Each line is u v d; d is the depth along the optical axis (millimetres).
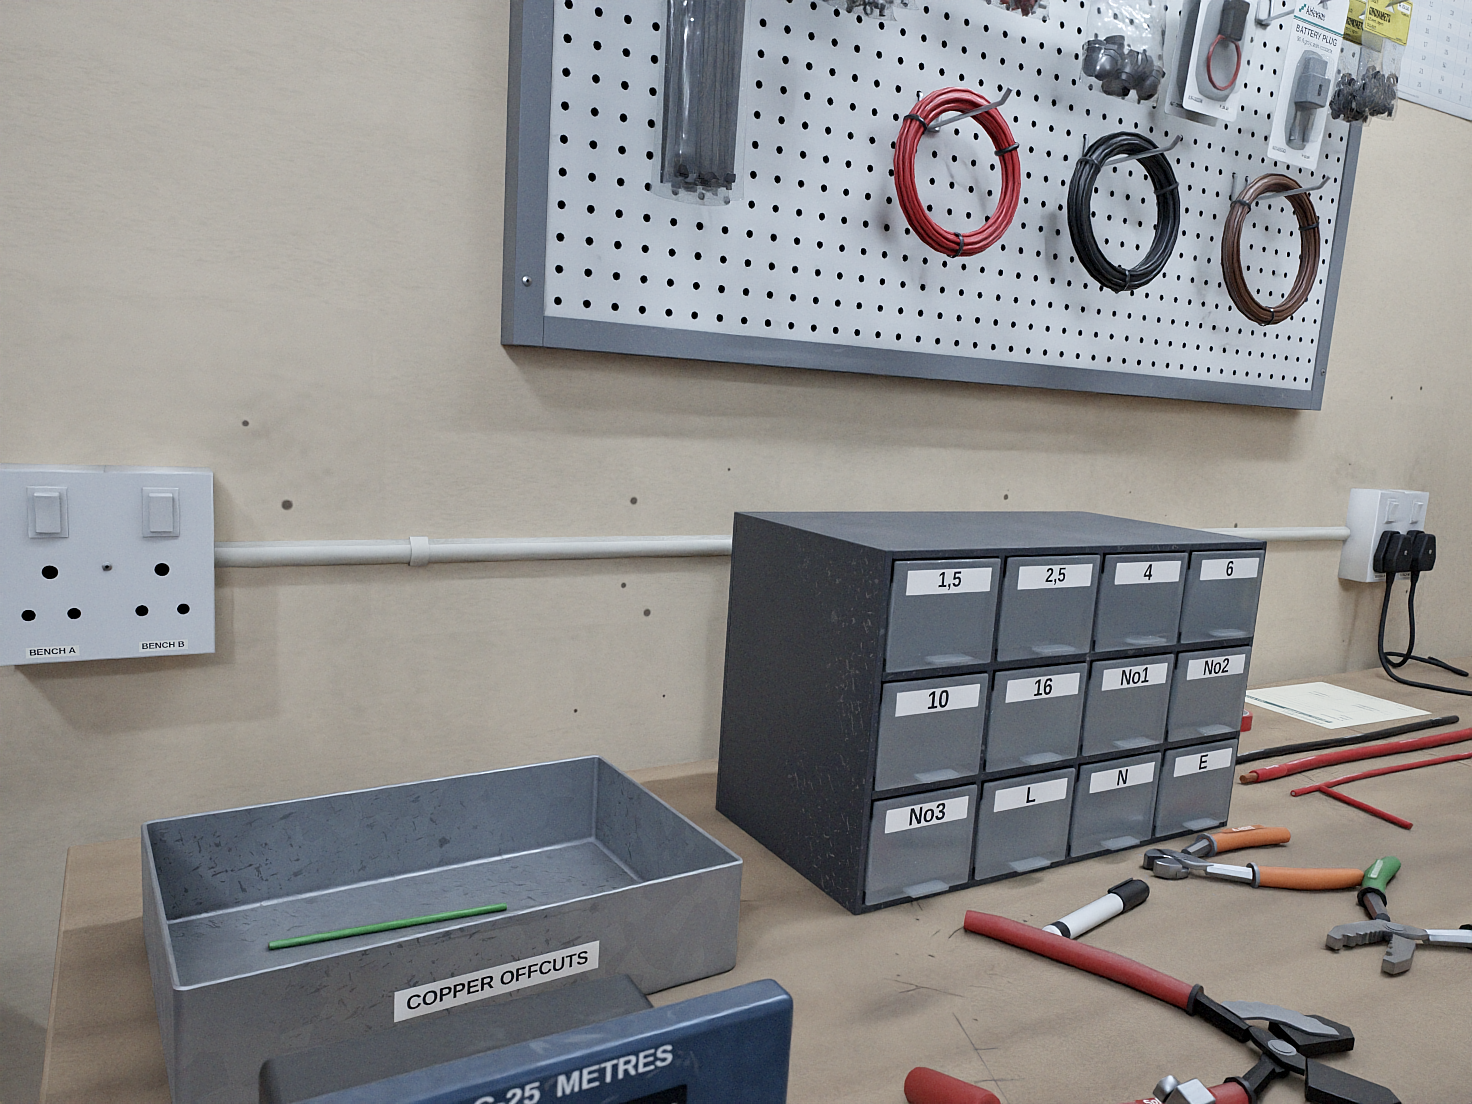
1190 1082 385
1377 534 1485
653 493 952
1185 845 860
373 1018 509
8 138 678
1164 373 1224
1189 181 1192
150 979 583
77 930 628
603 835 777
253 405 776
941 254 1033
